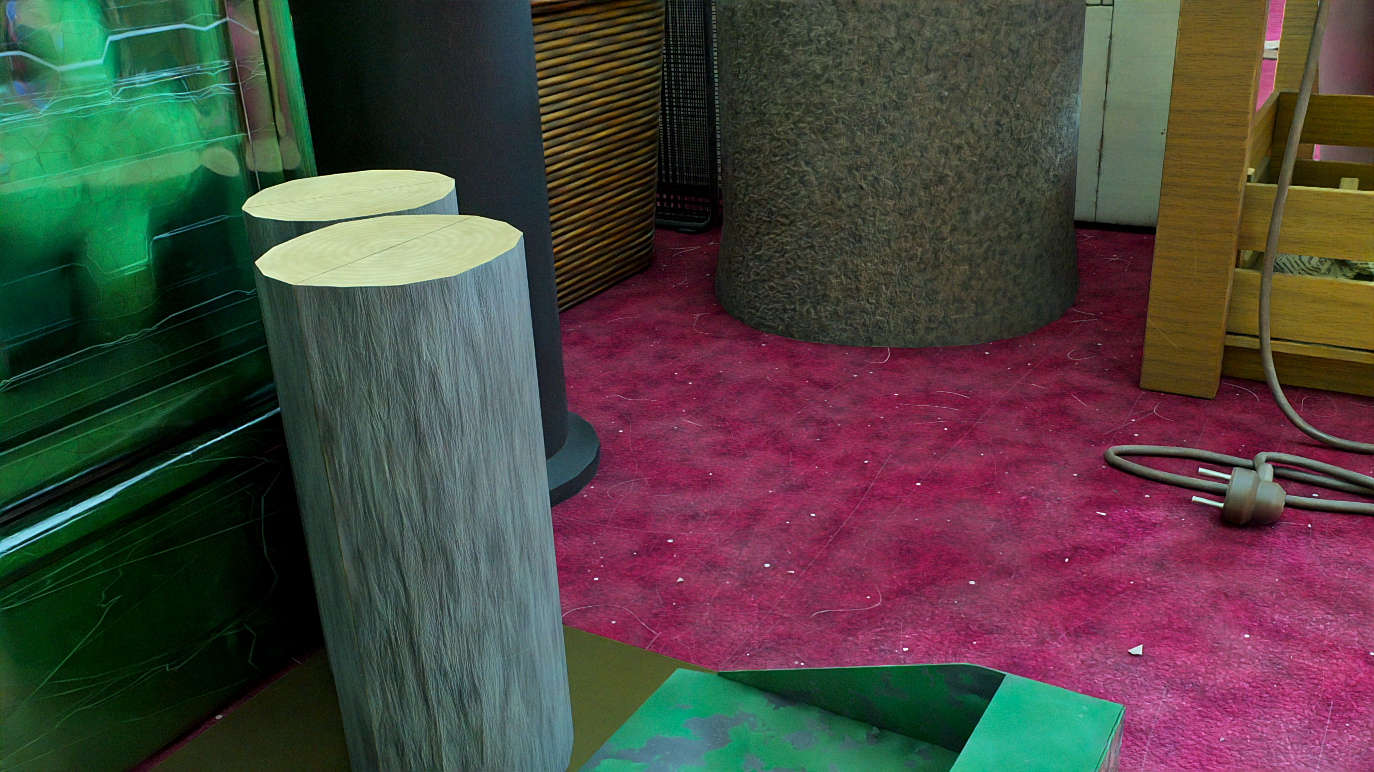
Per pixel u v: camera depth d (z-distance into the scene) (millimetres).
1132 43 1168
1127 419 825
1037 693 474
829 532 701
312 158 571
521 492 457
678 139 1341
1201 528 687
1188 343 841
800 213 964
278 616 589
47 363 481
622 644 604
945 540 687
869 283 960
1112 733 451
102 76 476
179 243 526
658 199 1351
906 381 903
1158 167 1197
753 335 1008
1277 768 505
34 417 477
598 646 603
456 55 643
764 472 776
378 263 421
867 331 969
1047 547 675
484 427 431
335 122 660
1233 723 532
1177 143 798
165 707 539
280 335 420
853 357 952
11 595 468
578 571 674
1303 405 834
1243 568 647
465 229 458
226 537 554
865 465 778
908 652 591
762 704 549
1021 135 930
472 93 654
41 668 484
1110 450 769
